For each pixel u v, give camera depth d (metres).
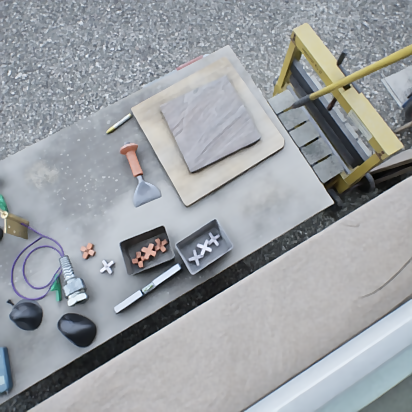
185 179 1.044
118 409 0.472
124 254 0.947
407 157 1.599
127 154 1.047
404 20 2.211
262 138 1.079
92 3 2.346
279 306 0.508
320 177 1.681
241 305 0.510
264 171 1.063
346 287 0.513
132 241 0.974
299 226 1.811
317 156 1.717
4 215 0.932
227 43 2.202
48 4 2.351
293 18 2.248
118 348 1.657
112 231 1.019
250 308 0.508
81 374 1.624
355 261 0.525
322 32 2.201
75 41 2.244
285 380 0.477
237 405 0.469
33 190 1.069
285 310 0.506
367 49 2.151
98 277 0.978
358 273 0.519
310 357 0.485
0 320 0.949
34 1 2.369
